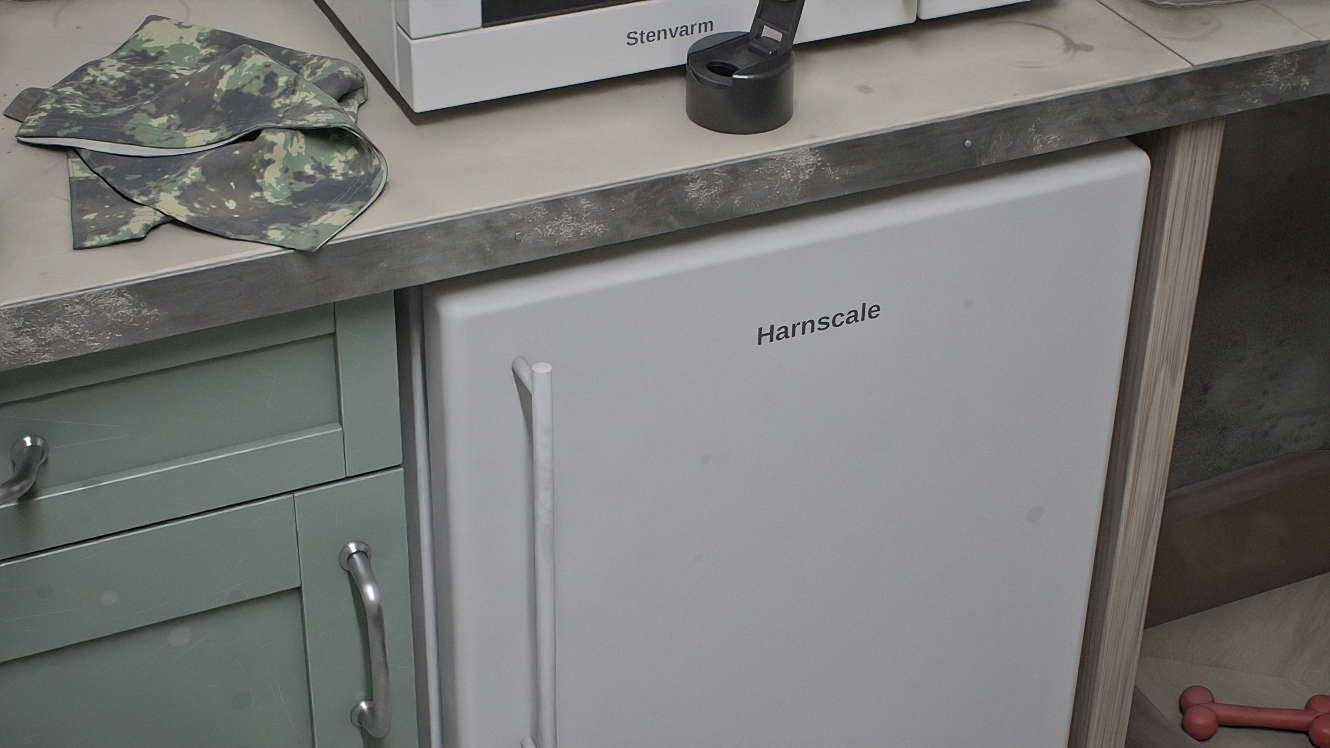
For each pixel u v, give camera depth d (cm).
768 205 140.6
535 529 141.8
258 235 128.8
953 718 173.3
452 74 138.8
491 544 146.0
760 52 142.1
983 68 149.0
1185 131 154.1
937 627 167.5
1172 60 150.5
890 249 147.6
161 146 135.5
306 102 136.3
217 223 129.5
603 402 144.0
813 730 167.5
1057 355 158.7
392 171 136.0
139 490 135.5
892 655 167.0
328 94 139.1
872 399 153.5
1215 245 231.5
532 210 133.5
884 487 158.1
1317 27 155.2
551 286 138.4
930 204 147.6
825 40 152.3
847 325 149.3
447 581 148.3
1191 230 159.0
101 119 137.9
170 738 146.7
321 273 129.7
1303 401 249.1
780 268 144.6
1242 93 152.5
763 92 139.3
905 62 149.6
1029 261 153.2
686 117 142.5
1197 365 239.2
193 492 137.1
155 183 131.9
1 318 122.8
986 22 155.1
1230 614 233.6
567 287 138.7
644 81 146.7
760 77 138.7
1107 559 174.1
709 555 154.4
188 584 140.3
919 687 170.0
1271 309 239.6
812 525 157.0
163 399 134.0
